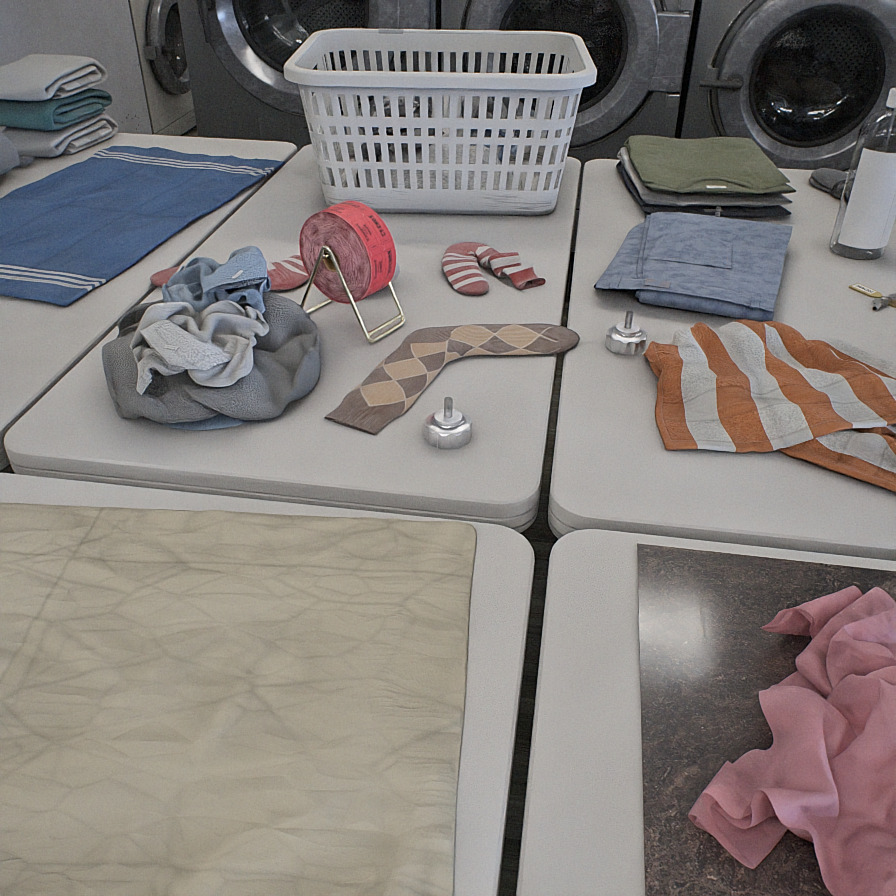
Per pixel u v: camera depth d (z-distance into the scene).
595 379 1.105
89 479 0.972
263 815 0.599
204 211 1.560
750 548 0.843
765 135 2.699
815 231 1.531
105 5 4.084
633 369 1.126
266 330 1.050
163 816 0.600
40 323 1.220
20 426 1.007
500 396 1.069
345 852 0.580
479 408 1.046
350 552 0.825
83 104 1.877
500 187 1.543
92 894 0.556
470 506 0.907
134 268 1.378
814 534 0.860
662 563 0.820
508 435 0.999
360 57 1.738
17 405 1.044
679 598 0.783
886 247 1.472
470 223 1.550
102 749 0.642
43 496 0.901
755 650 0.733
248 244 1.463
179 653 0.722
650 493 0.912
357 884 0.564
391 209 1.579
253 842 0.582
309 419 1.024
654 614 0.766
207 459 0.956
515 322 1.233
